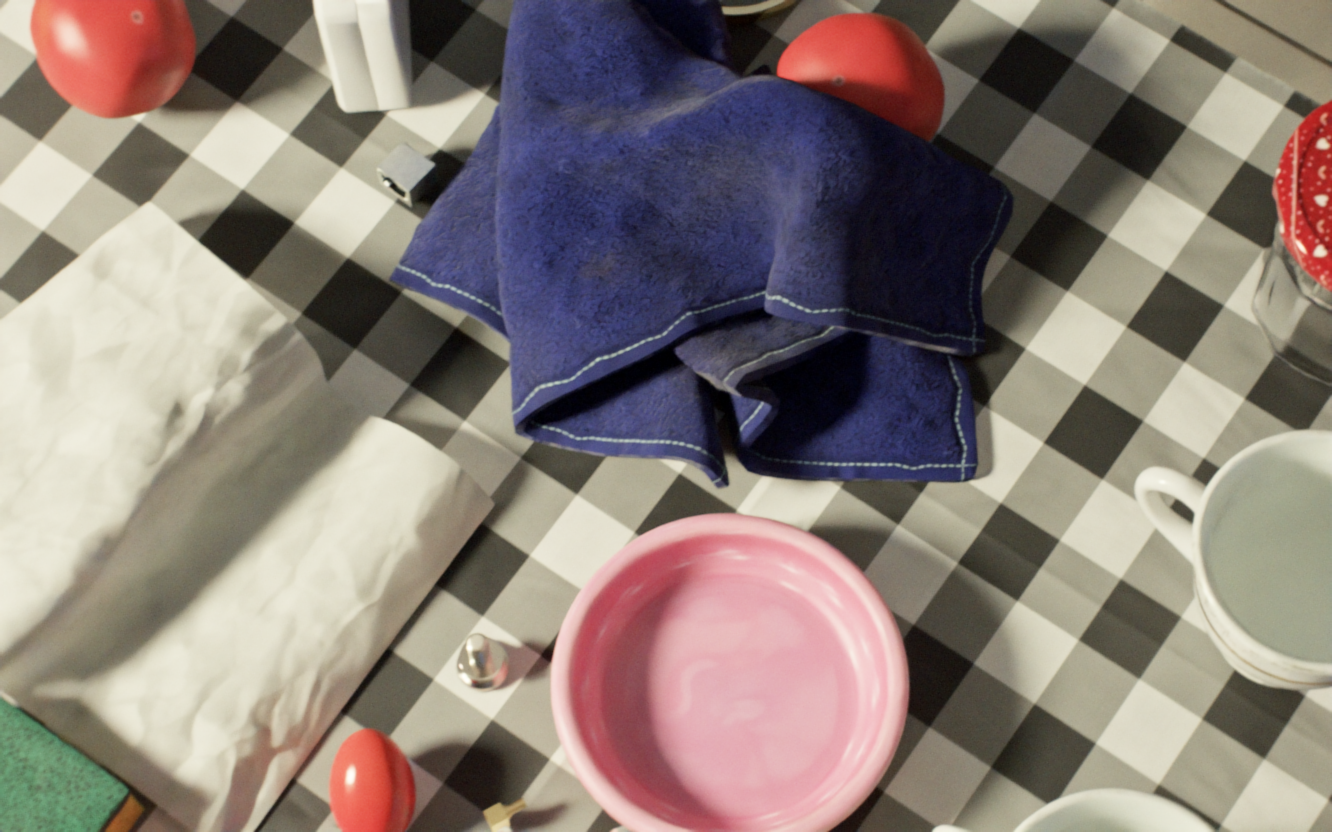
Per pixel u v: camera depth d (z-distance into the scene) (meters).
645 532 1.016
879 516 1.017
